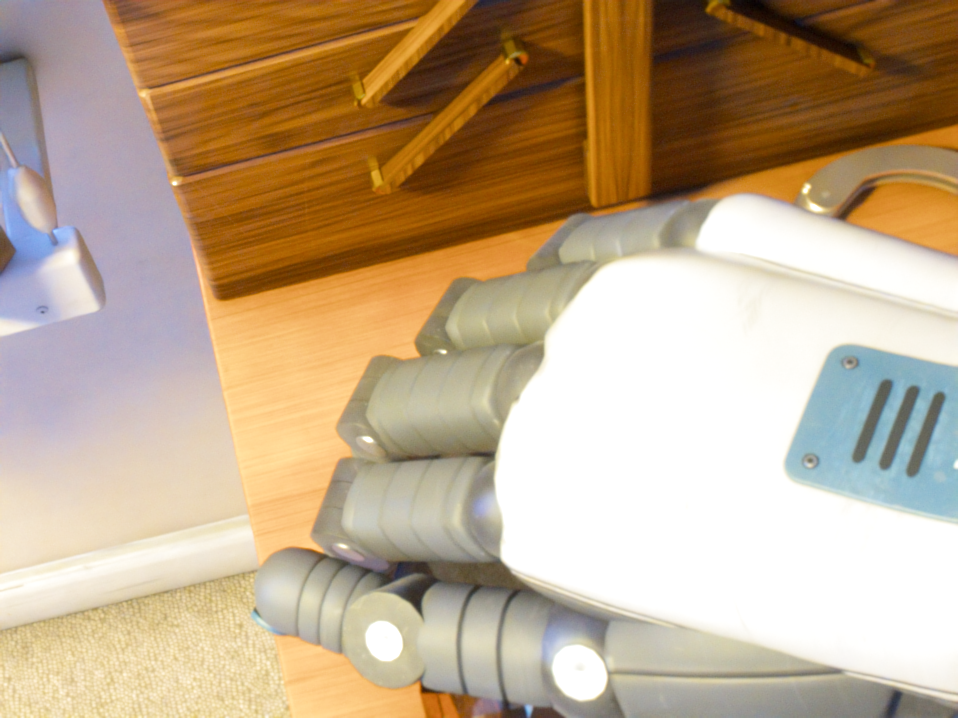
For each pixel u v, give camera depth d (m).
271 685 1.330
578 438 0.352
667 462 0.339
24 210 0.714
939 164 0.583
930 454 0.313
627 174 0.584
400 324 0.619
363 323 0.624
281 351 0.627
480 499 0.365
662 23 0.537
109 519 1.309
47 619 1.421
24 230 0.793
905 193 0.590
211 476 1.271
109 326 1.082
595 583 0.344
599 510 0.342
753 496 0.326
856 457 0.319
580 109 0.570
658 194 0.616
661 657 0.342
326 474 0.593
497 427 0.384
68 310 0.775
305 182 0.589
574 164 0.595
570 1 0.524
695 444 0.338
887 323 0.336
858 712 0.323
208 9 0.511
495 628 0.374
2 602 1.376
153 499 1.290
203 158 0.572
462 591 0.386
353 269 0.637
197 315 1.085
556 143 0.584
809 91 0.574
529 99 0.563
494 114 0.567
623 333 0.362
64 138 0.921
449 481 0.380
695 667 0.336
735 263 0.363
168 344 1.109
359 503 0.410
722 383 0.342
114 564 1.350
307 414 0.609
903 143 0.602
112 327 1.084
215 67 0.534
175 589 1.402
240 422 0.615
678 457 0.338
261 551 0.583
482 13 0.525
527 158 0.590
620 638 0.352
